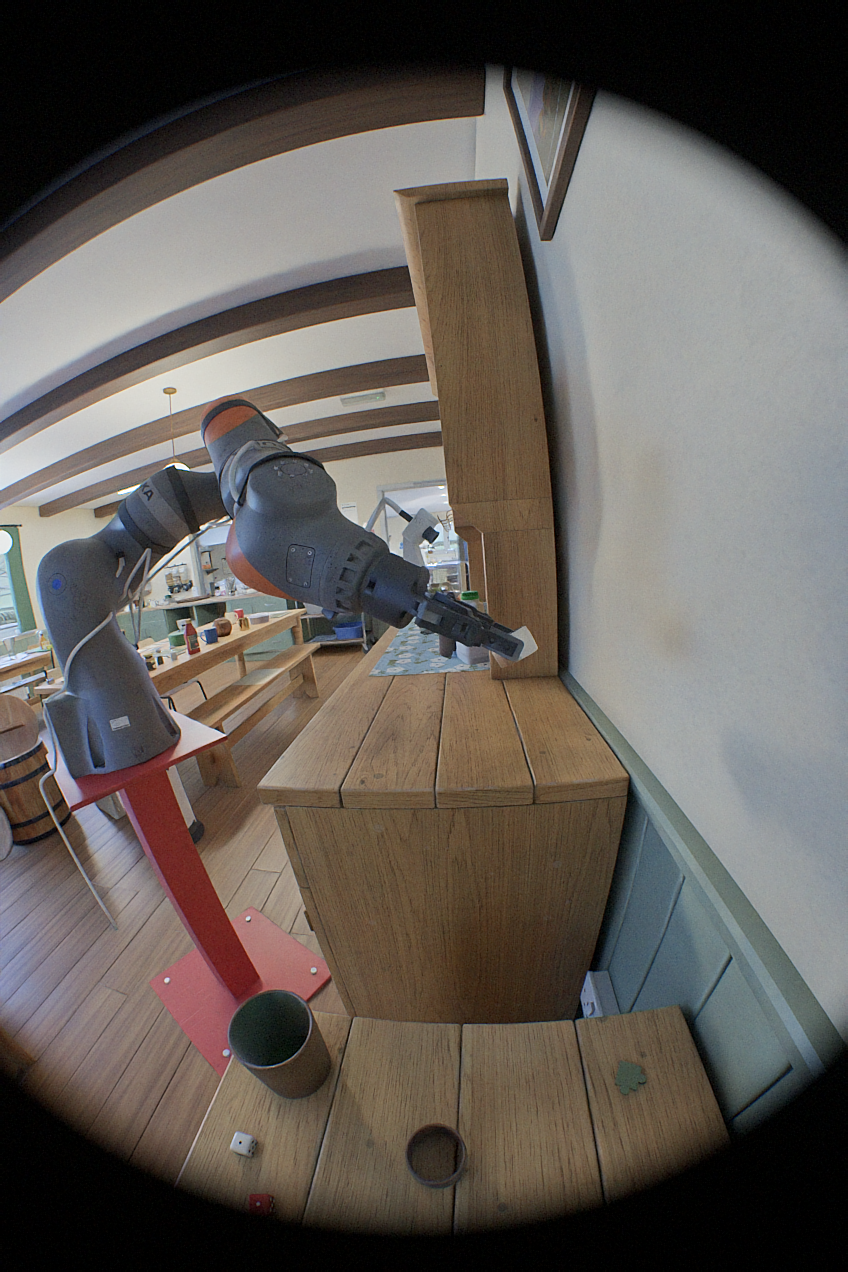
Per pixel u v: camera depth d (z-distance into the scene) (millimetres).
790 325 139
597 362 429
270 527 381
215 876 1369
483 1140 180
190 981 892
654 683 401
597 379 442
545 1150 165
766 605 215
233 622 3129
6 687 3021
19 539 3654
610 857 447
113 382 1683
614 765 441
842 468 136
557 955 507
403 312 1799
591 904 471
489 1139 180
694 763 316
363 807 464
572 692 688
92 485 3775
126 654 649
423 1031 279
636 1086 195
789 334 143
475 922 500
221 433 549
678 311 238
